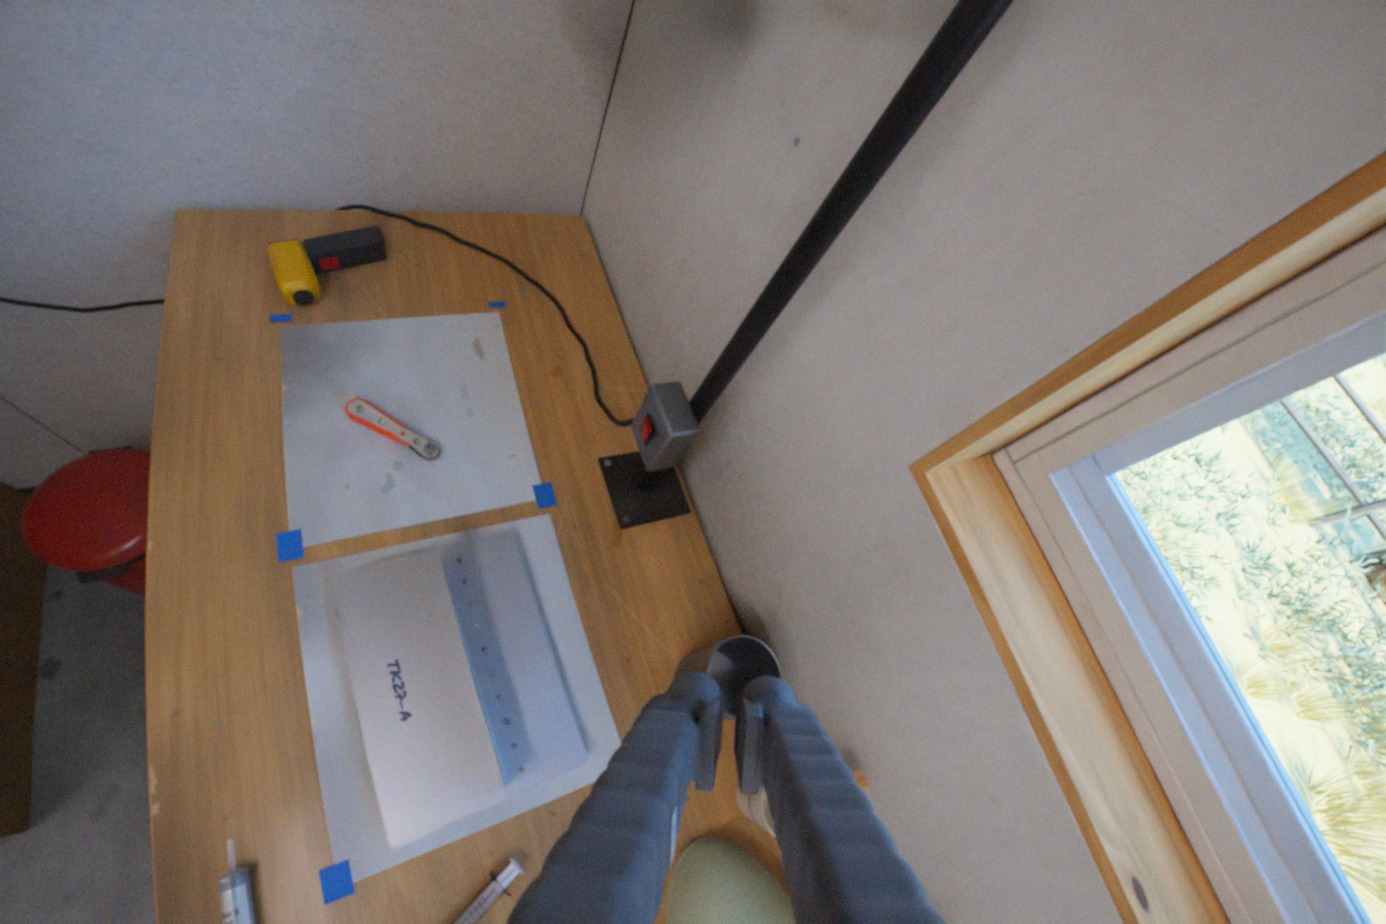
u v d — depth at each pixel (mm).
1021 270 270
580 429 655
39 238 545
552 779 463
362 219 666
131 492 769
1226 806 282
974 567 337
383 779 394
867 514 417
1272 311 234
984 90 263
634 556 606
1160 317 216
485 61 593
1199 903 283
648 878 110
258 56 490
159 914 312
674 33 525
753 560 585
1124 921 266
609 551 597
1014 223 267
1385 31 139
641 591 590
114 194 543
